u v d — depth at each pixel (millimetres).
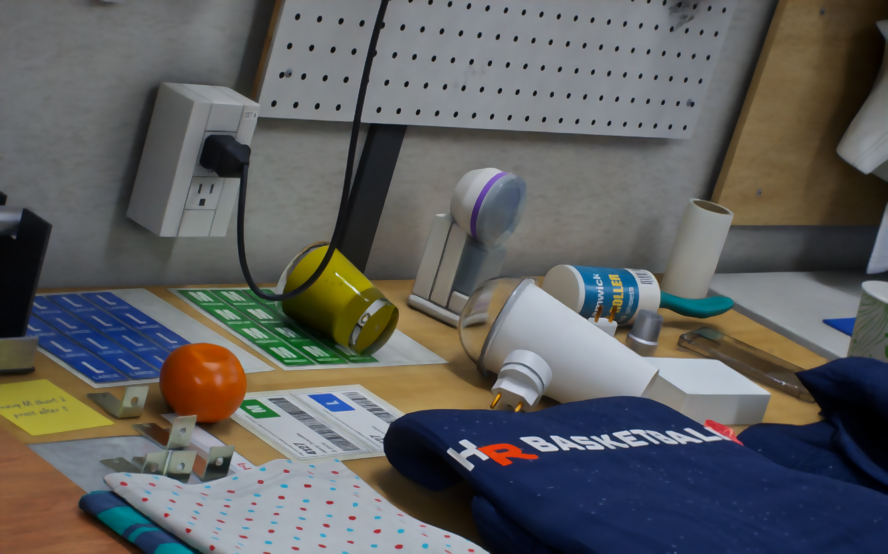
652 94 2196
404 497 1562
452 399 1789
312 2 1812
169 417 1576
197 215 1785
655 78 2188
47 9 1665
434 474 1577
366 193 1990
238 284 1911
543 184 2183
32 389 1552
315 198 1958
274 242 1944
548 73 2066
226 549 1330
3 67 1659
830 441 1871
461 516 1559
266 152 1891
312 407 1676
